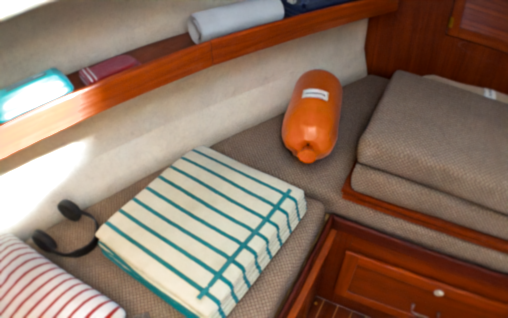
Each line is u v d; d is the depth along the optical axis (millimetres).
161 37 1027
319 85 1230
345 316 1400
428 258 1028
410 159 920
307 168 1194
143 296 854
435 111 1048
